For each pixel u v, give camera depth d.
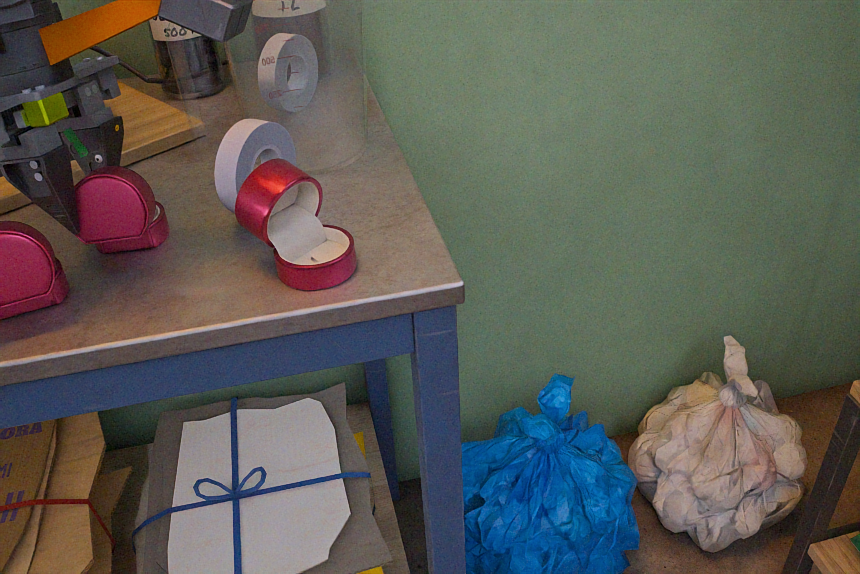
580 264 1.179
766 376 1.429
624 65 1.009
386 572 0.964
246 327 0.493
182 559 0.861
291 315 0.496
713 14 0.997
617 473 1.102
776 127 1.120
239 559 0.855
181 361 0.506
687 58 1.024
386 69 0.941
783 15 1.020
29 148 0.469
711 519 1.162
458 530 0.665
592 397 1.350
